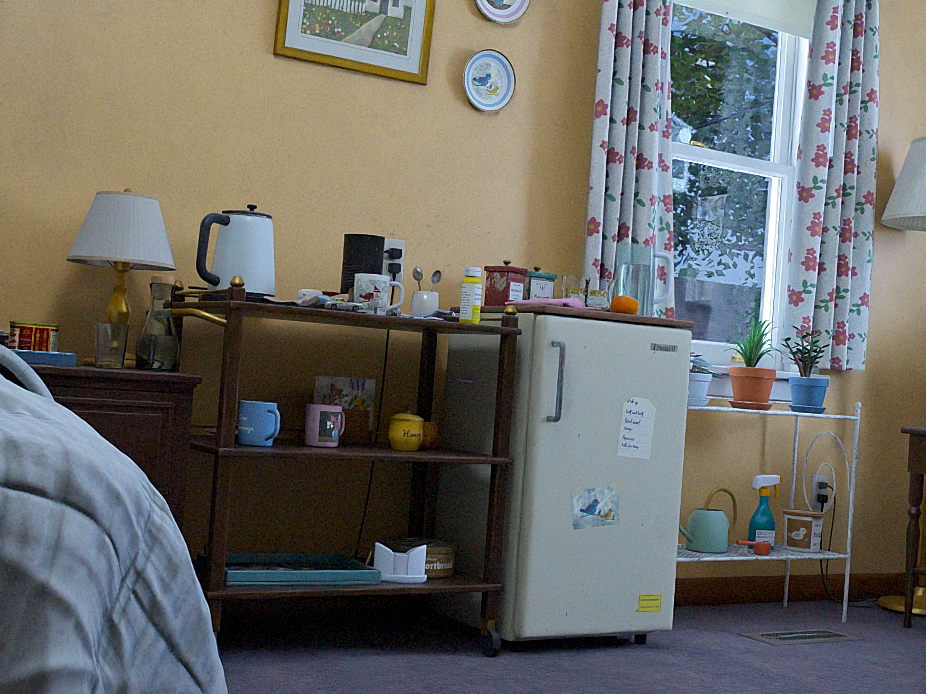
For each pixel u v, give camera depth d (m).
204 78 3.147
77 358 2.997
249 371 3.219
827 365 4.114
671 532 3.277
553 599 3.089
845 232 4.170
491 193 3.584
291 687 2.620
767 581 4.140
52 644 0.959
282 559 3.087
